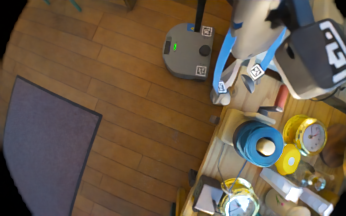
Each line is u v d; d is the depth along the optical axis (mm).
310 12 98
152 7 1188
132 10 1191
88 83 1186
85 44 1192
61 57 1195
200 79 1088
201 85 1172
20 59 1203
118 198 1168
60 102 1182
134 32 1187
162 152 1168
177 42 1019
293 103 446
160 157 1168
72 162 1173
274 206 389
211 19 1179
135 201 1166
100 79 1185
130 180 1169
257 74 258
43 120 1183
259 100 448
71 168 1172
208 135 1165
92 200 1171
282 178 386
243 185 424
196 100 1172
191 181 444
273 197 405
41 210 1172
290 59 104
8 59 1206
